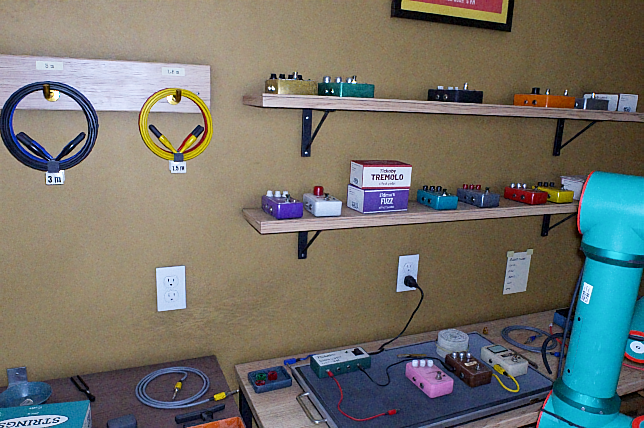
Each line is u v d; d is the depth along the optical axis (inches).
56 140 42.32
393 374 50.63
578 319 34.59
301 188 52.30
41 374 46.25
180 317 50.36
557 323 66.66
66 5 40.30
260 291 53.19
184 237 48.64
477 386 48.92
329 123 51.85
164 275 48.53
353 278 57.44
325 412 44.18
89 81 41.41
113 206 45.39
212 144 47.63
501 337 62.64
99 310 47.03
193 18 44.36
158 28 43.43
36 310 44.81
